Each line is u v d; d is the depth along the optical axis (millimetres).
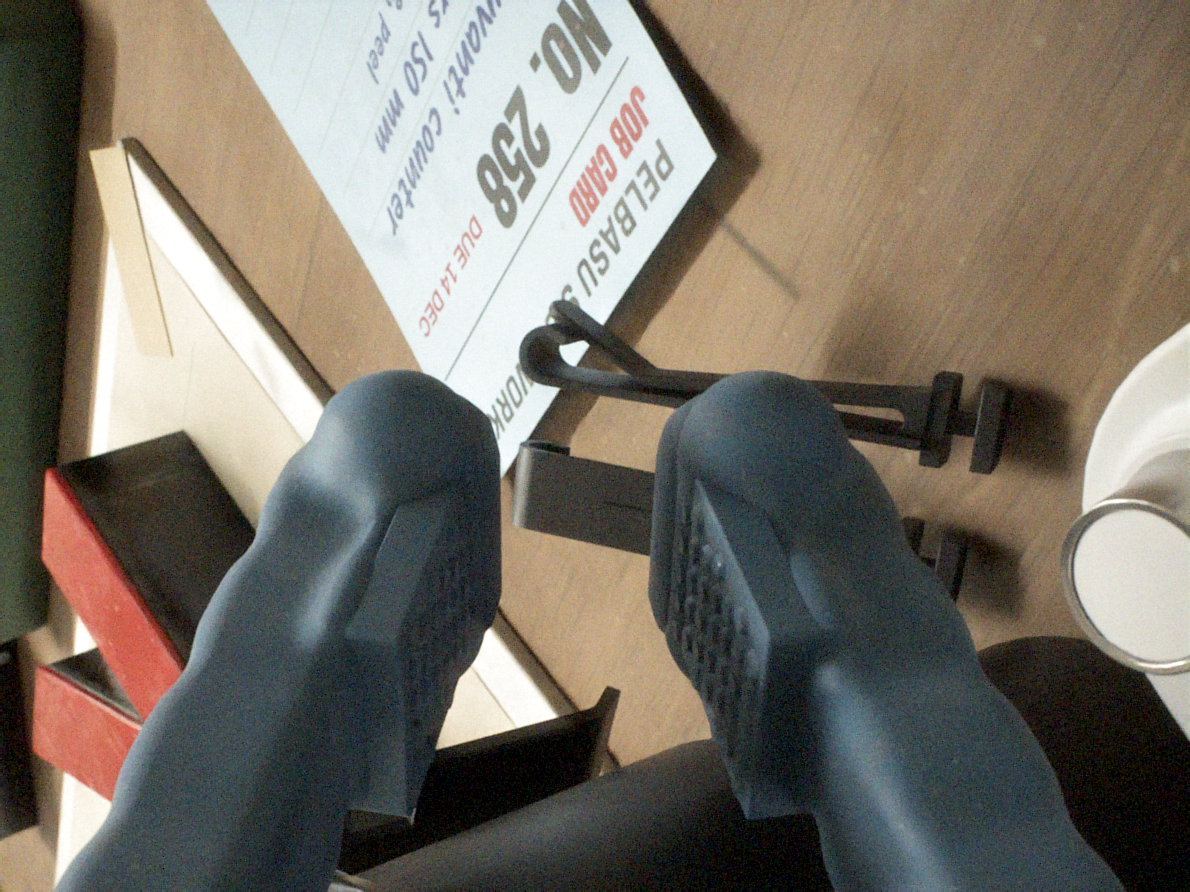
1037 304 229
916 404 234
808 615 162
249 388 420
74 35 441
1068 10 211
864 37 238
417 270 348
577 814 192
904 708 154
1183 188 206
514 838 188
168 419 466
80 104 461
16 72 439
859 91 242
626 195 283
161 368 459
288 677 159
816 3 243
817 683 161
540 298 312
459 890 177
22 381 526
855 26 239
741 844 183
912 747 150
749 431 175
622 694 339
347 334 383
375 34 335
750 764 171
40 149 462
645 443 307
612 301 292
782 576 166
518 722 365
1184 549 132
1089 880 138
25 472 559
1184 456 138
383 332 369
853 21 239
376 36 334
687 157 267
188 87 407
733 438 176
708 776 197
